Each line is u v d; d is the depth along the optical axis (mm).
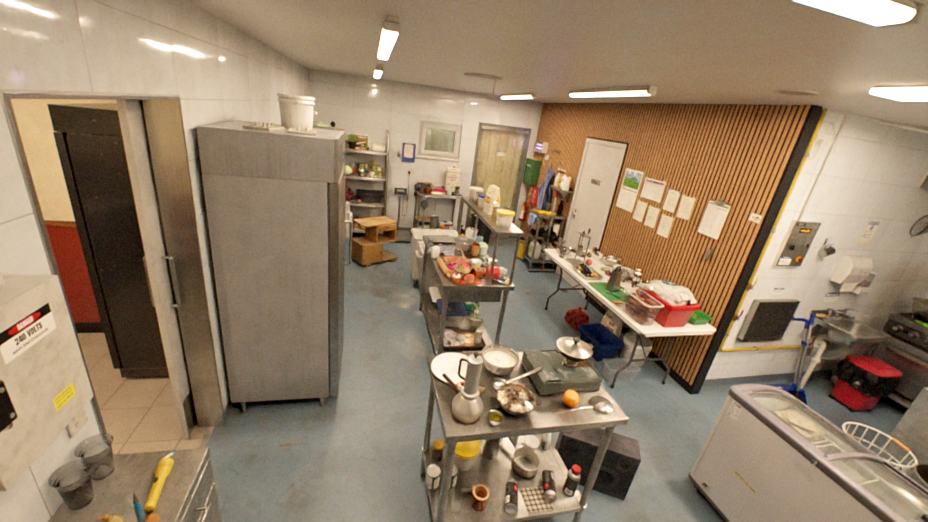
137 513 1070
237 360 2397
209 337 2209
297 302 2339
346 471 2271
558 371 1891
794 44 1244
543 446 2298
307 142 2006
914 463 2386
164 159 1813
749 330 3241
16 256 941
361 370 3149
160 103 1724
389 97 5854
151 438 2308
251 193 2039
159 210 1921
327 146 2036
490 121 6345
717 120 3193
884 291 3575
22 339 835
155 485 1159
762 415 1989
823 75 1624
